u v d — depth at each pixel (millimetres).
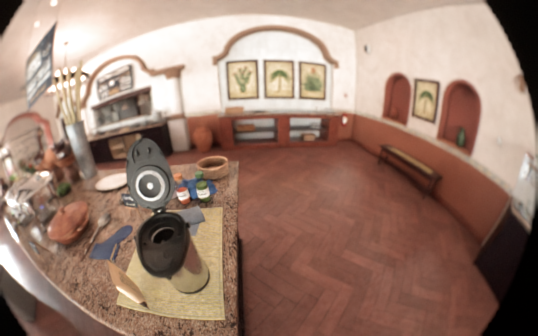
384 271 960
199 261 333
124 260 386
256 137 4415
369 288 866
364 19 2163
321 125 4279
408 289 683
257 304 929
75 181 884
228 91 3773
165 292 317
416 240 1114
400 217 1511
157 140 3594
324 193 2207
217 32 2994
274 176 2731
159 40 2872
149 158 323
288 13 2709
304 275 1136
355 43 3144
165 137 3695
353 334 551
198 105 3810
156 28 2624
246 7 2450
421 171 1749
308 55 3455
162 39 2875
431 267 731
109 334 388
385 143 3010
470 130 854
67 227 340
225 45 3078
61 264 239
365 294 830
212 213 647
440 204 1452
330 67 3601
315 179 2575
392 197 1906
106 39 2009
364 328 562
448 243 829
